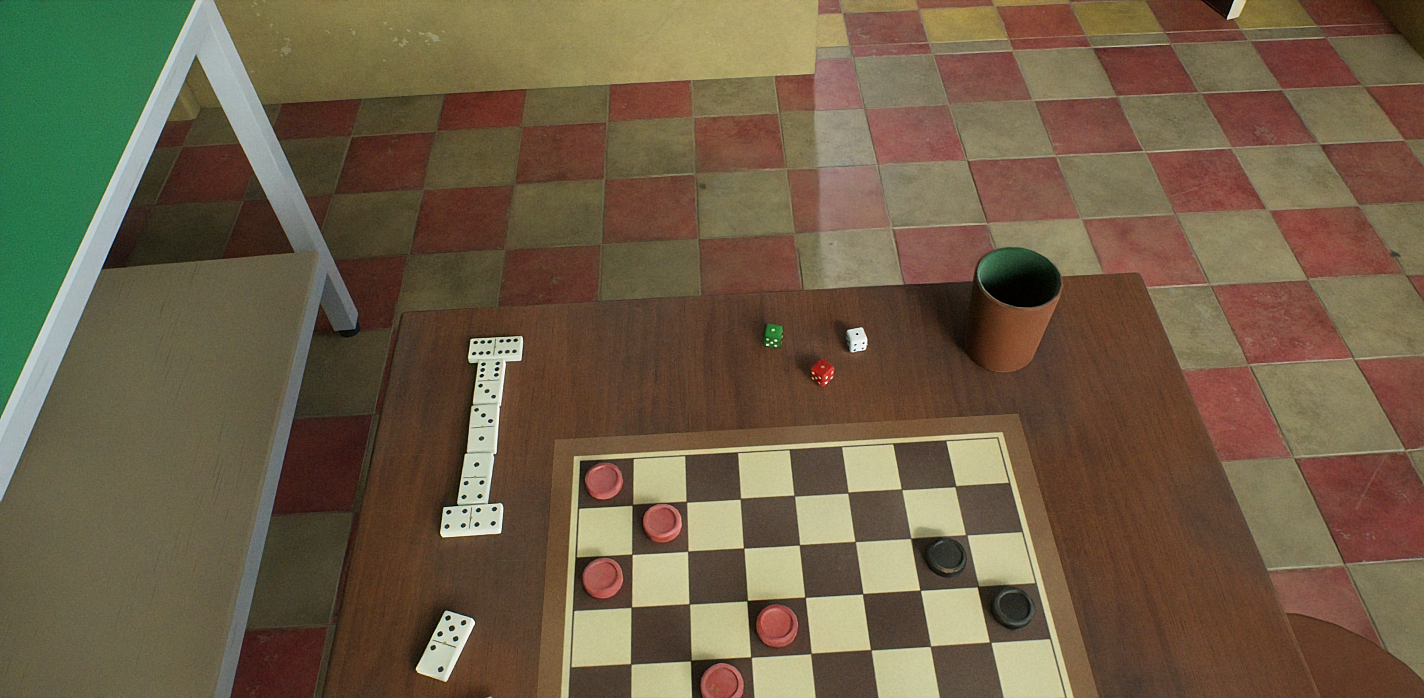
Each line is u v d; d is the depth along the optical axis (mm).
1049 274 839
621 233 2047
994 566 757
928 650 716
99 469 1429
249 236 2073
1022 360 862
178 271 1683
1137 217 2039
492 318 932
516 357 894
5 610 1290
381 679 713
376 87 2342
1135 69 2362
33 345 913
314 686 1454
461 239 2049
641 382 879
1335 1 2533
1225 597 736
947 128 2236
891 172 2145
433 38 2249
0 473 876
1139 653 710
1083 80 2339
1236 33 2449
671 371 886
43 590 1307
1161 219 2033
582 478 817
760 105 2307
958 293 937
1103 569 753
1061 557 761
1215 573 748
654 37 2278
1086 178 2118
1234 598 735
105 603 1293
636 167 2178
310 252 1704
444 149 2236
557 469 823
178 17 1241
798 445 832
